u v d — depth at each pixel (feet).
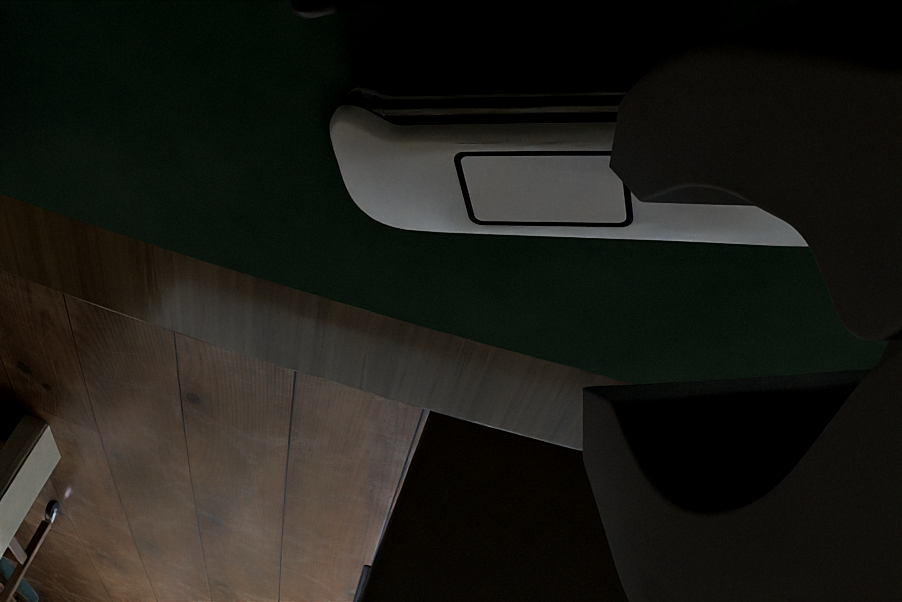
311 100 0.849
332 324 1.085
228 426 6.176
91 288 1.154
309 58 0.816
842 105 0.233
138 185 0.985
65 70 0.887
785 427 0.396
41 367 6.297
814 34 0.695
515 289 0.971
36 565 10.736
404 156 0.791
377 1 0.760
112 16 0.826
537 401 1.109
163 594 9.813
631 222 0.790
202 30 0.817
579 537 3.376
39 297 5.606
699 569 0.288
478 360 1.074
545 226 0.814
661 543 0.321
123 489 7.574
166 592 9.705
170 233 1.031
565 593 3.163
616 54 0.749
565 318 0.987
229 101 0.871
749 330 0.943
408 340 1.075
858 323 0.222
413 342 1.076
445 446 3.640
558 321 0.993
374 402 5.520
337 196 0.930
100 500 7.962
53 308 5.654
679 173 0.336
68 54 0.871
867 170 0.222
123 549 8.903
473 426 3.744
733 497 0.319
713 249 0.875
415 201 0.826
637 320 0.967
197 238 1.026
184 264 1.069
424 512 3.370
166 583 9.412
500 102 0.779
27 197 1.049
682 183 0.332
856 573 0.209
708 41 0.330
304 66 0.823
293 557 7.717
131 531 8.370
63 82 0.900
